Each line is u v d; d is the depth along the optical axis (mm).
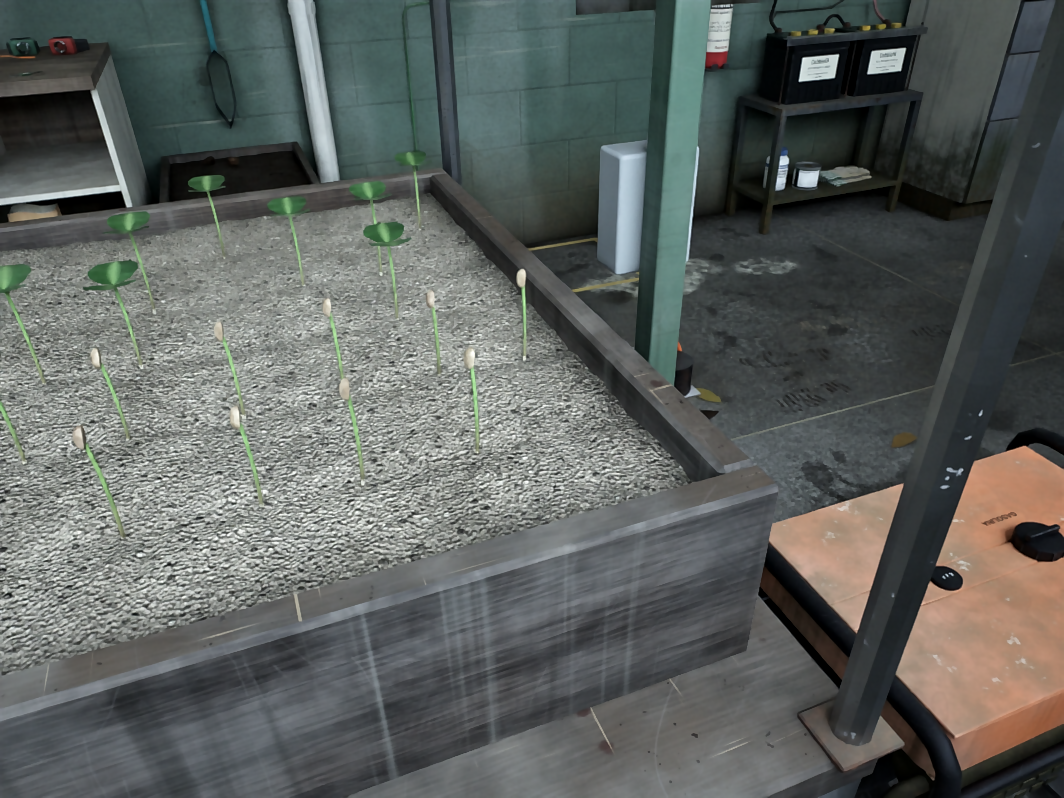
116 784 318
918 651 898
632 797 378
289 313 607
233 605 349
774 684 431
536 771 390
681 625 410
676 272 885
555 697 401
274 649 312
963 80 3099
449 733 383
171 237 756
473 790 382
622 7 750
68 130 2312
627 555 364
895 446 1952
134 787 322
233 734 328
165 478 428
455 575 334
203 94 2476
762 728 408
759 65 3152
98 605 352
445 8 797
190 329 589
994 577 994
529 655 375
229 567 371
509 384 508
